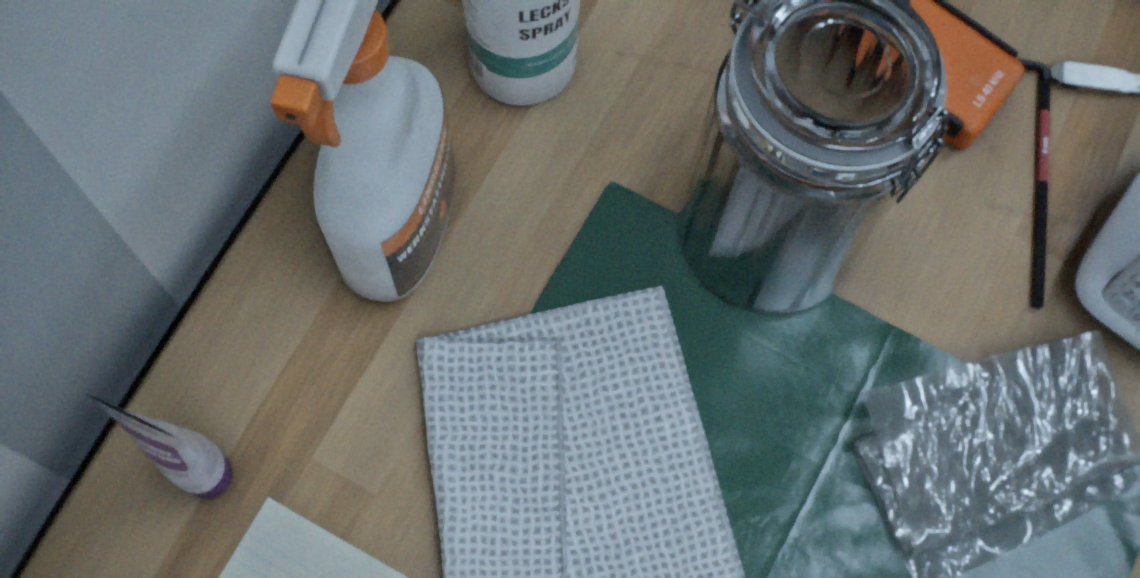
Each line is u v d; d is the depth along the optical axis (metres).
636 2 0.823
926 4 0.790
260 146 0.792
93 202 0.635
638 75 0.807
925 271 0.772
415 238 0.697
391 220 0.656
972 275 0.771
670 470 0.729
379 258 0.684
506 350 0.746
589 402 0.740
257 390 0.743
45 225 0.602
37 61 0.530
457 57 0.809
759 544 0.720
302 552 0.715
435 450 0.722
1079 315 0.765
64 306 0.659
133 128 0.636
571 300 0.760
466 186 0.783
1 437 0.660
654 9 0.821
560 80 0.784
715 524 0.721
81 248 0.646
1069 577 0.715
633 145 0.793
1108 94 0.810
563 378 0.744
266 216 0.775
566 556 0.713
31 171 0.568
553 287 0.762
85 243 0.648
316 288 0.762
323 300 0.760
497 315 0.759
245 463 0.730
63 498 0.770
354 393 0.743
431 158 0.674
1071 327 0.763
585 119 0.797
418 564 0.715
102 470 0.727
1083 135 0.801
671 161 0.790
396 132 0.621
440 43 0.811
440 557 0.716
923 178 0.790
